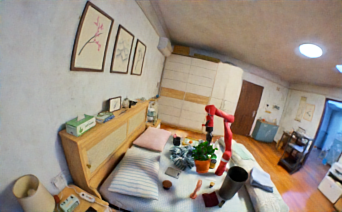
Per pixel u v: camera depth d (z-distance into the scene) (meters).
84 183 0.702
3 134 0.192
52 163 0.529
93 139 0.764
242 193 0.994
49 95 0.488
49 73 0.452
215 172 1.298
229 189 0.864
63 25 0.419
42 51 0.355
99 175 0.874
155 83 3.121
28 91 0.332
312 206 0.838
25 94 0.315
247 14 1.223
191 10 1.585
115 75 1.219
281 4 0.684
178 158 1.399
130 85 1.673
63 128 0.643
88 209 0.544
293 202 1.108
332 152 2.023
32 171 0.347
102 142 0.904
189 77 3.476
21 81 0.276
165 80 3.599
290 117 3.397
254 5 0.963
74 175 0.699
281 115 3.942
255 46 2.191
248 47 2.405
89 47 0.712
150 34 1.855
